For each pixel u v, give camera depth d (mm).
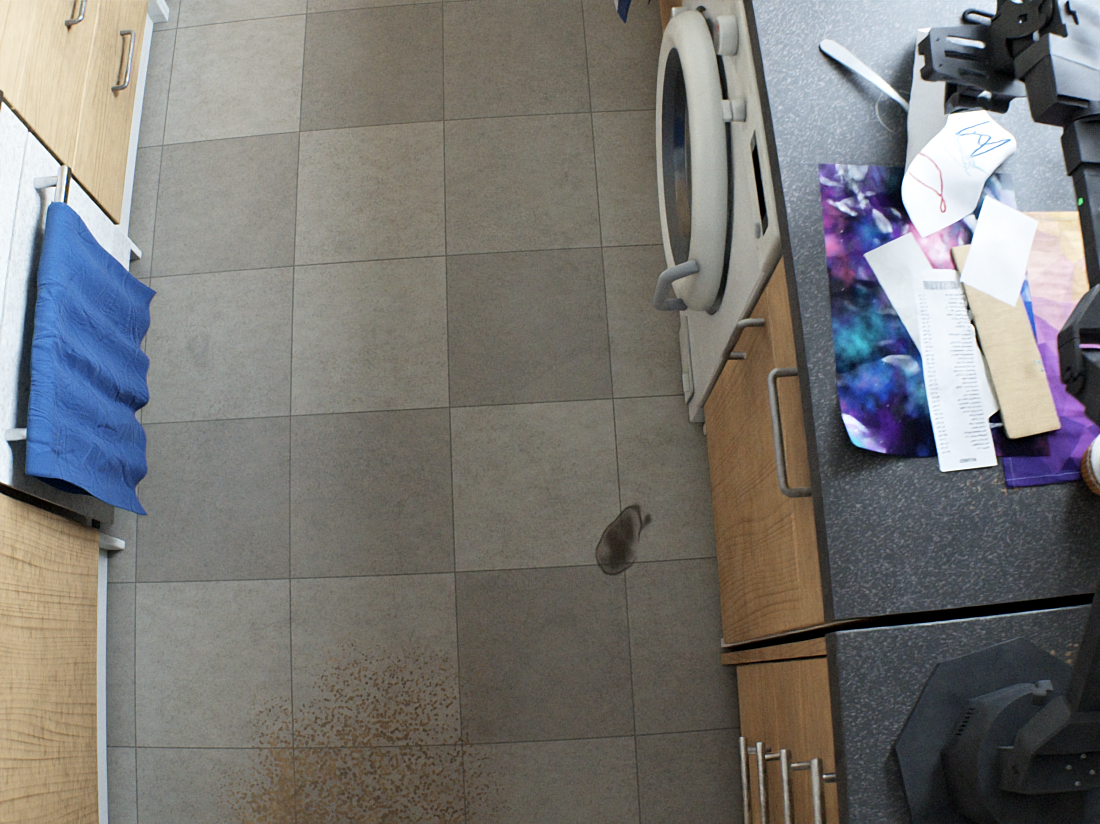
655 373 1881
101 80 1714
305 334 1908
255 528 1812
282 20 2100
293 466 1842
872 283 951
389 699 1732
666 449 1843
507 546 1800
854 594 876
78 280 1477
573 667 1744
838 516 895
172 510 1822
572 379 1879
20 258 1410
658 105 1638
